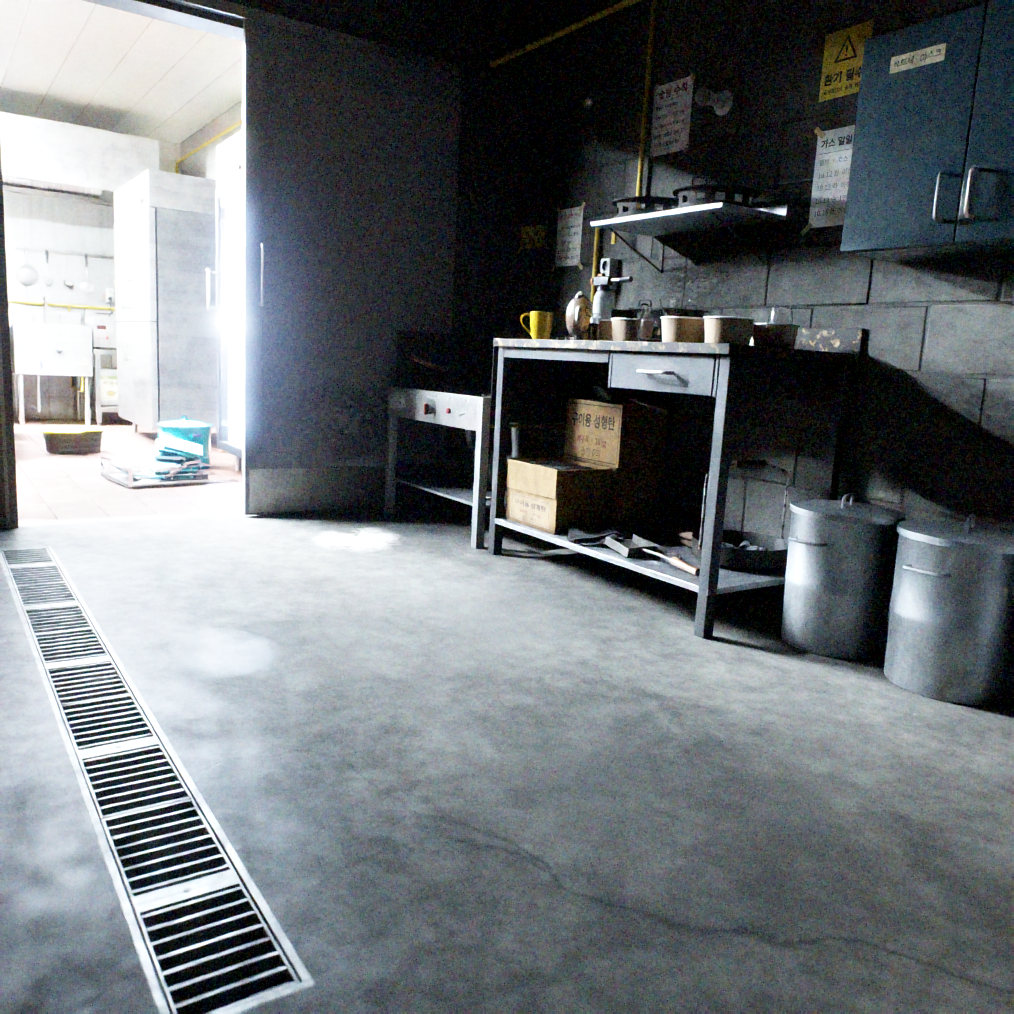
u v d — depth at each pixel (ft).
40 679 6.438
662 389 8.571
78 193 25.208
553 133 12.844
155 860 4.285
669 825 4.880
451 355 14.083
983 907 4.278
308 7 12.282
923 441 8.372
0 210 10.655
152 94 21.522
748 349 7.899
